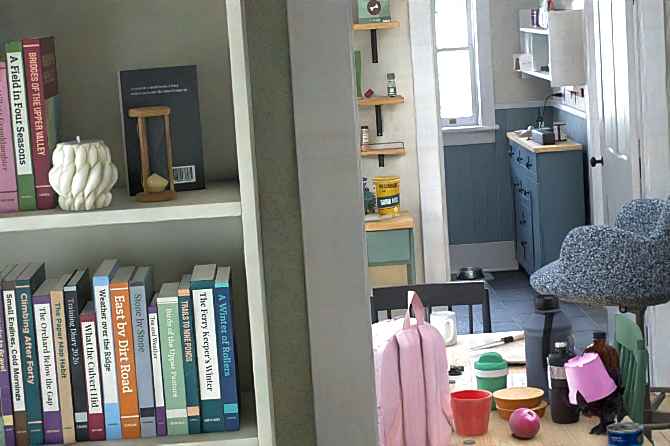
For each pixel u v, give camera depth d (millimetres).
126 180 2356
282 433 2537
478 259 10919
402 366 3874
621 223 5958
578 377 4046
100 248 2481
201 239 2484
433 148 7244
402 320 3952
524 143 10011
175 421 2281
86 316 2256
